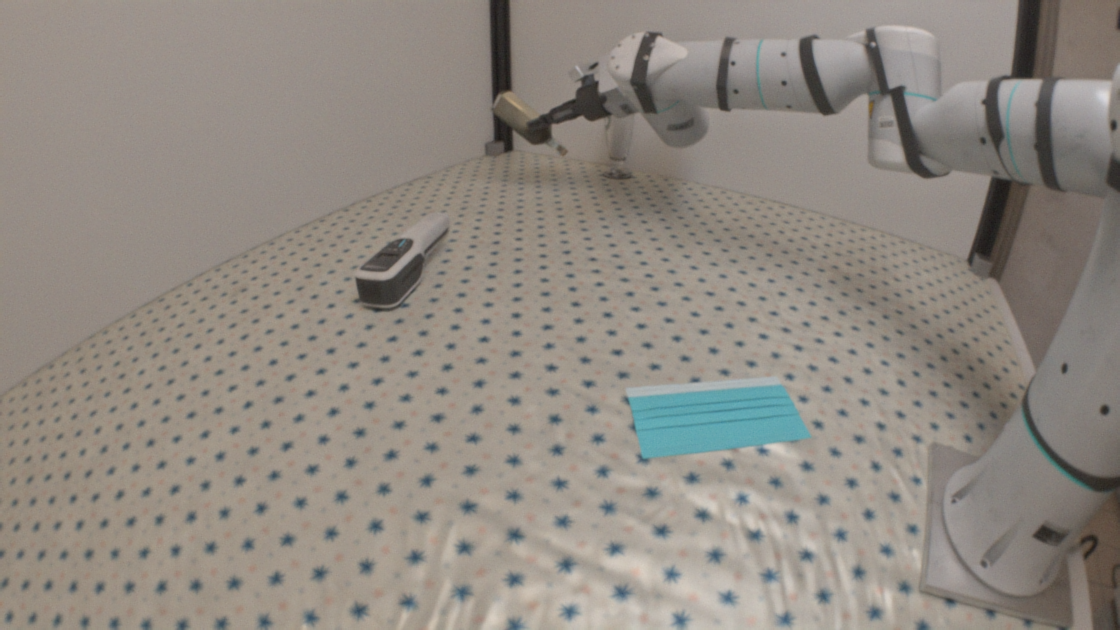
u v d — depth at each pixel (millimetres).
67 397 433
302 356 543
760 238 839
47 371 473
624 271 723
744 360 538
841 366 521
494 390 500
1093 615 504
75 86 424
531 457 423
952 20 609
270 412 457
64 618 199
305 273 730
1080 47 656
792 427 442
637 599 303
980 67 617
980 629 221
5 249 389
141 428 411
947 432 411
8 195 374
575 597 306
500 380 514
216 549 307
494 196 1017
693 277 708
